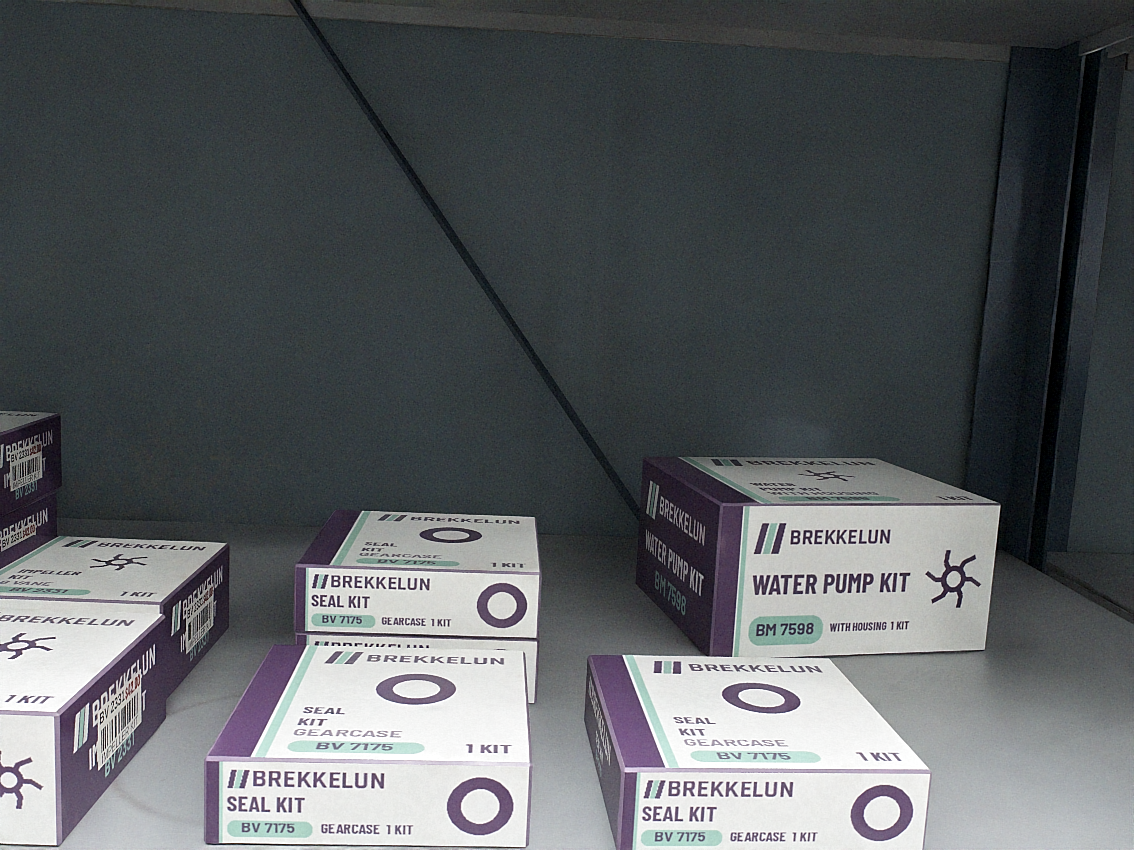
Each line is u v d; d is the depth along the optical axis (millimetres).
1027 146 757
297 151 739
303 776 346
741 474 607
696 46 744
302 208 744
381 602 461
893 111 759
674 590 589
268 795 347
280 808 347
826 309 777
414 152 743
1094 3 626
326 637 463
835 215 767
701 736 379
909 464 797
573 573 680
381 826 350
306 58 730
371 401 766
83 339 748
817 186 763
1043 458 772
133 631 411
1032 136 756
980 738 461
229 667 498
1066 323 748
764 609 538
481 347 766
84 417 756
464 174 748
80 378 752
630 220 759
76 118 727
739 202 762
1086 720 486
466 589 462
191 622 484
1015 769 433
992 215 774
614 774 365
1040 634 605
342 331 758
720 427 784
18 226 735
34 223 735
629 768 351
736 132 755
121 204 737
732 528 528
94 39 720
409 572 460
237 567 656
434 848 353
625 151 752
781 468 632
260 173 739
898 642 558
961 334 785
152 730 423
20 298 742
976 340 787
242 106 732
